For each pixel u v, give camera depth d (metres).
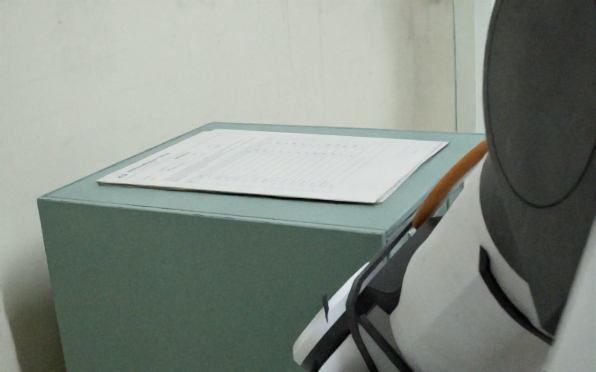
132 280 0.799
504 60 0.273
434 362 0.429
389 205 0.728
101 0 1.011
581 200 0.226
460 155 0.863
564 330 0.133
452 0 1.958
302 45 1.499
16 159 0.907
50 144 0.952
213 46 1.241
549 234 0.245
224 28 1.264
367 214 0.710
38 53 0.924
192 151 0.940
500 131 0.277
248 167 0.860
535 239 0.254
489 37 0.284
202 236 0.746
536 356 0.373
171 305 0.786
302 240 0.700
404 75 1.983
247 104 1.341
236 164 0.874
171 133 1.162
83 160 1.004
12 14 0.885
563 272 0.237
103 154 1.036
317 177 0.808
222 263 0.745
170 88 1.152
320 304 0.711
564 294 0.236
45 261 0.958
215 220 0.734
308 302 0.716
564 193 0.236
